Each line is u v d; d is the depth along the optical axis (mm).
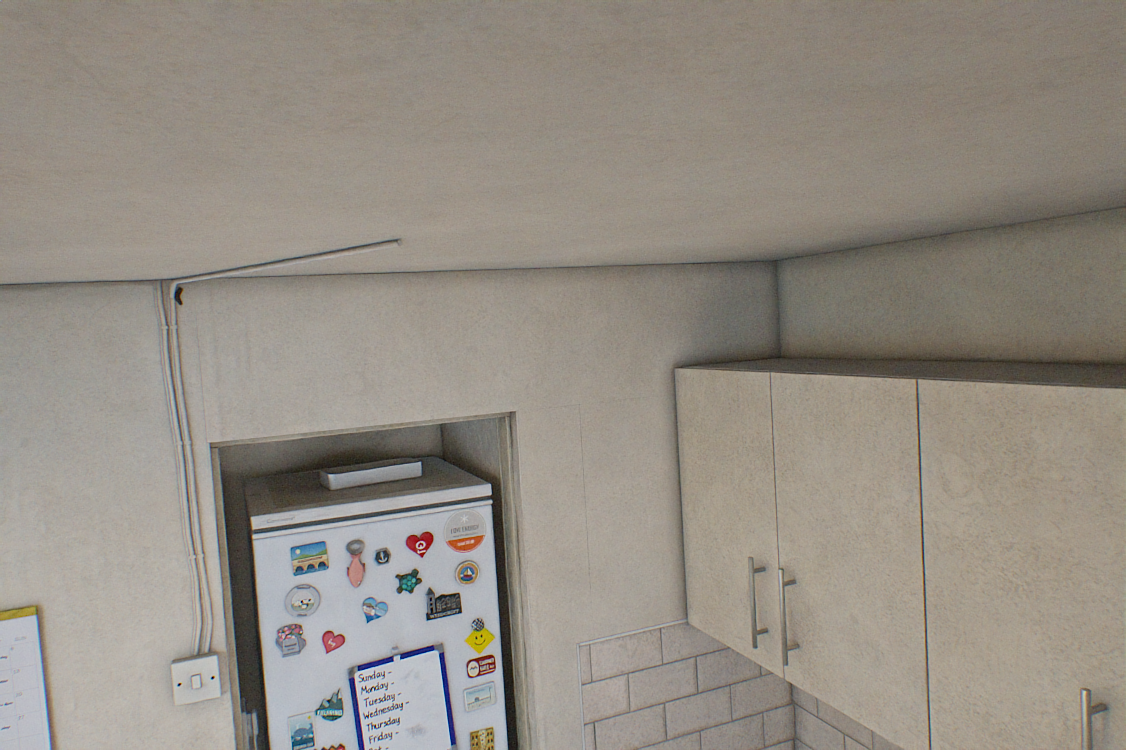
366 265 1571
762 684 2215
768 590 1768
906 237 1688
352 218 944
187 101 458
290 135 547
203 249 1155
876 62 464
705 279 2103
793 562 1681
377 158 634
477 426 2210
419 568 1911
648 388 2047
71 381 1553
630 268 2017
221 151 580
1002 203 1189
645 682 2071
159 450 1617
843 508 1531
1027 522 1179
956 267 1663
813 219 1247
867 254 1886
